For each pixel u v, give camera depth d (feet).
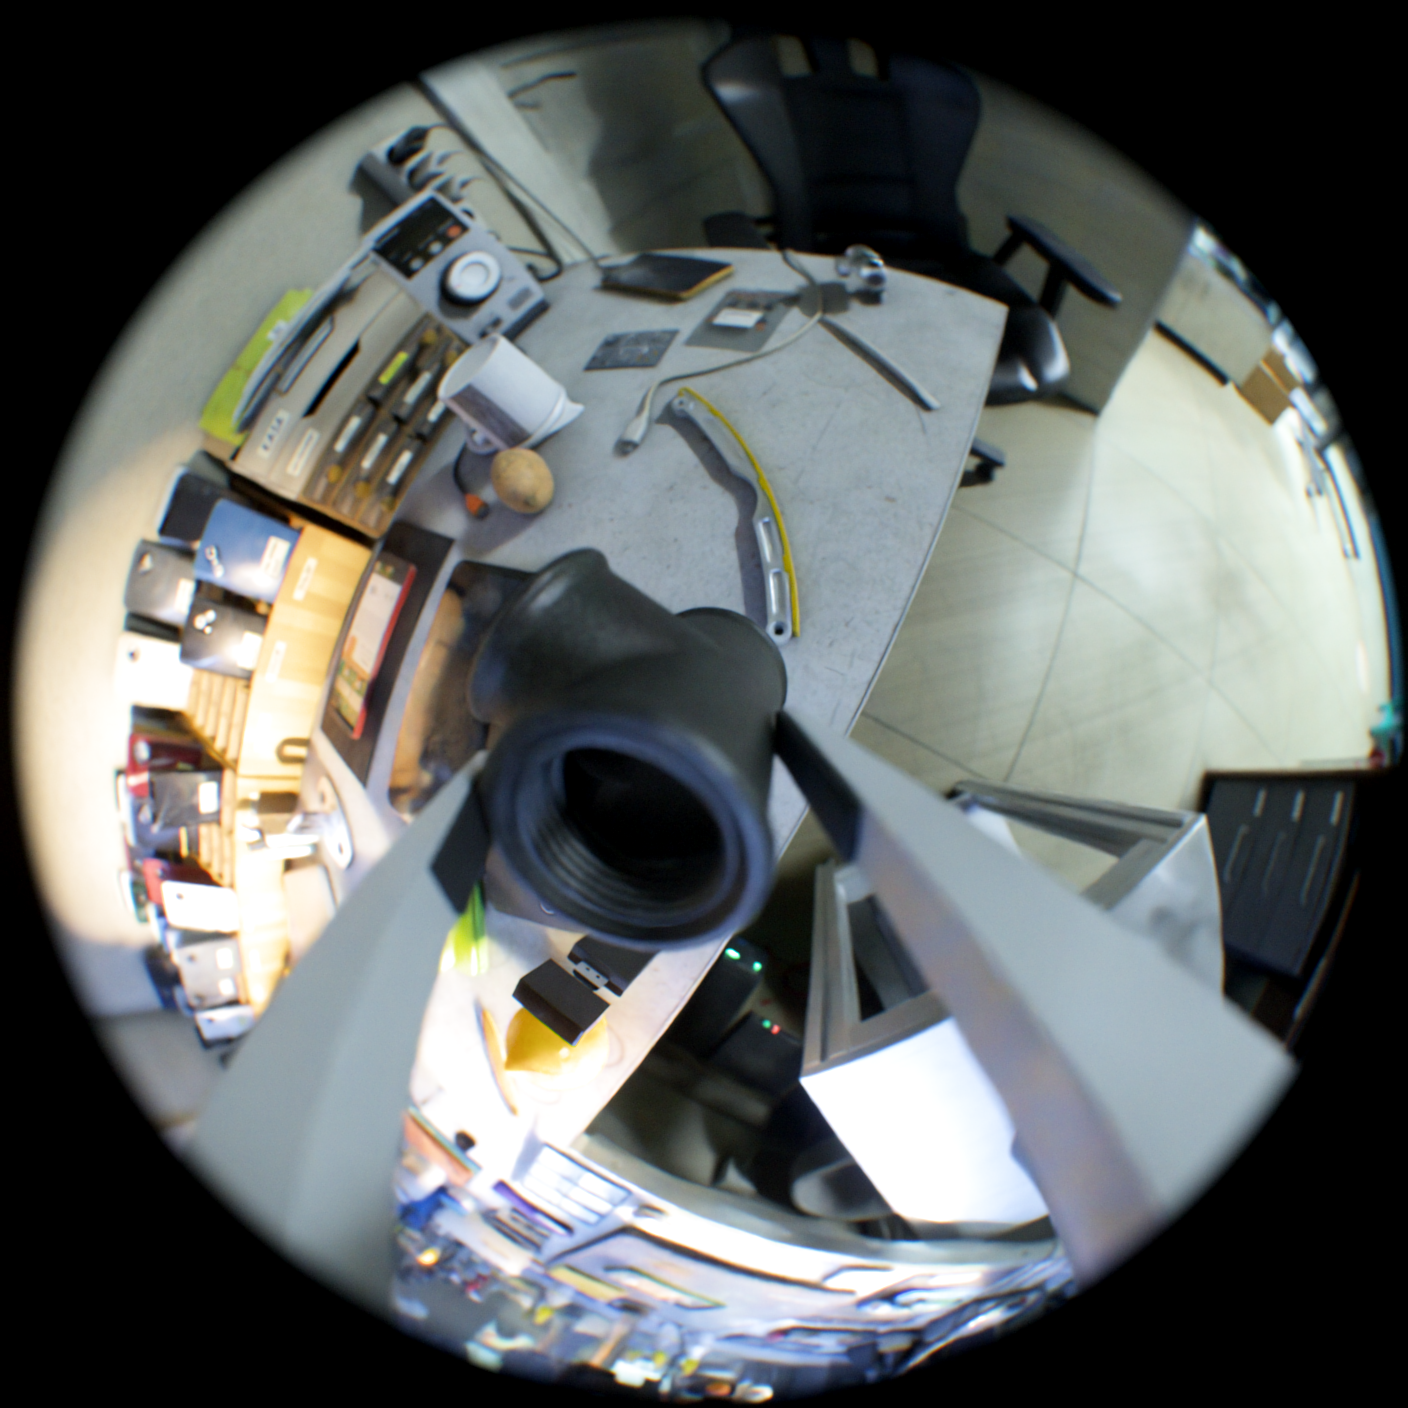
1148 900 0.593
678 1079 2.795
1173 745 2.196
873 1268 0.406
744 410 0.797
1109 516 2.513
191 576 0.683
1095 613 2.538
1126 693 2.402
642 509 0.827
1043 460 2.728
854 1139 0.703
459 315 0.889
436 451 1.080
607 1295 0.505
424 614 0.974
